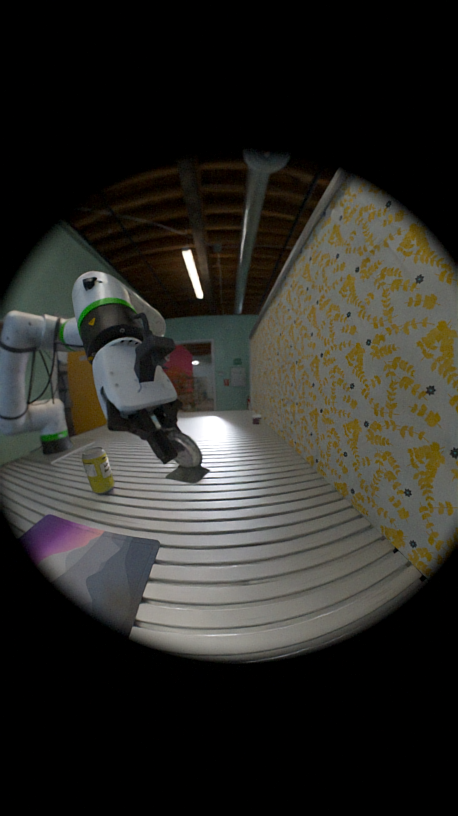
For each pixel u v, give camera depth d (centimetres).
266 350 93.4
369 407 23.8
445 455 10.2
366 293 20.2
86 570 11.1
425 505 11.4
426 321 11.5
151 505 29.2
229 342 367.1
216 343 365.2
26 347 24.2
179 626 7.9
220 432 86.3
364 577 11.4
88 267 123.3
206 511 28.9
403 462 16.4
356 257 19.4
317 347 39.7
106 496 29.3
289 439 64.1
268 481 39.4
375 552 14.4
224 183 80.8
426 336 12.0
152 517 25.8
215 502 31.8
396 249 11.5
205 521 26.8
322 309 34.6
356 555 15.2
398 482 16.7
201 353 1004.2
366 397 24.5
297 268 42.3
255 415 98.5
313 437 44.7
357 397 26.8
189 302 351.3
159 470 44.8
